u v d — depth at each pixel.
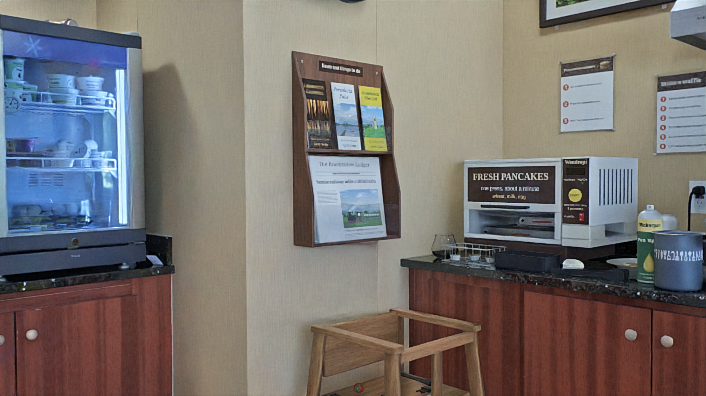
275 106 1.940
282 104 1.959
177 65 2.158
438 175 2.492
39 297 1.935
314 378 1.937
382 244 2.280
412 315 2.109
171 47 2.186
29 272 1.922
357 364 2.044
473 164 2.331
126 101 2.139
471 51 2.624
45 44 1.952
